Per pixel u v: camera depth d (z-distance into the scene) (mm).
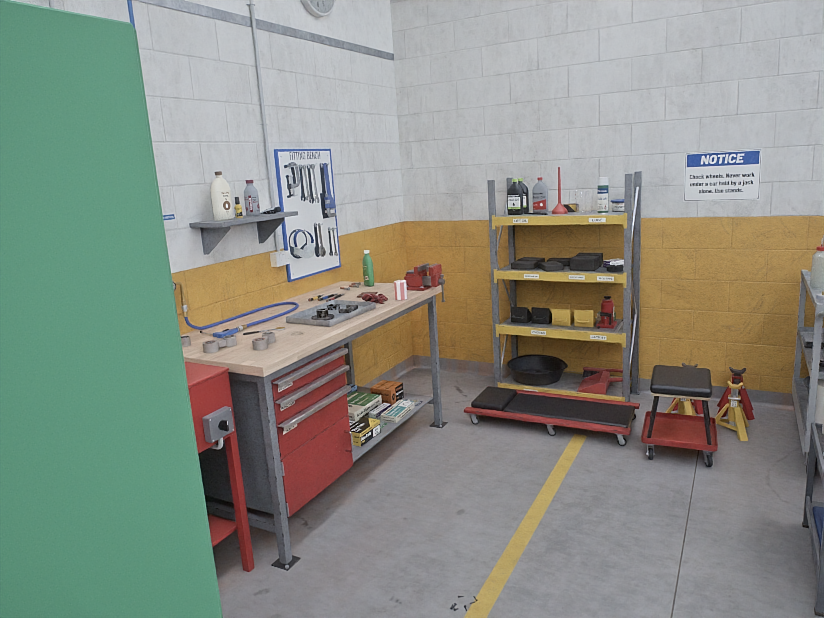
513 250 4368
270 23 3355
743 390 3695
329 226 3899
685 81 3666
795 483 2941
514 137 4234
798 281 3609
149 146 246
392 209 4622
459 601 2297
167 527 263
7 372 202
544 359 4452
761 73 3475
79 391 225
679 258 3896
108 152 230
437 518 2850
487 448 3515
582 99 3968
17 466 207
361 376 4347
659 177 3850
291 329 2884
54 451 218
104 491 236
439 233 4668
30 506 211
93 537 232
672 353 4042
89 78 222
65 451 221
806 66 3368
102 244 230
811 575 2306
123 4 2567
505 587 2357
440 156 4527
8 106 198
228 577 2519
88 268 226
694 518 2717
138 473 249
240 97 3189
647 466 3196
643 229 3962
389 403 3733
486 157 4361
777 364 3758
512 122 4218
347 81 4030
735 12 3470
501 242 4445
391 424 3463
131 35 236
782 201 3561
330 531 2800
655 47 3703
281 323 3012
